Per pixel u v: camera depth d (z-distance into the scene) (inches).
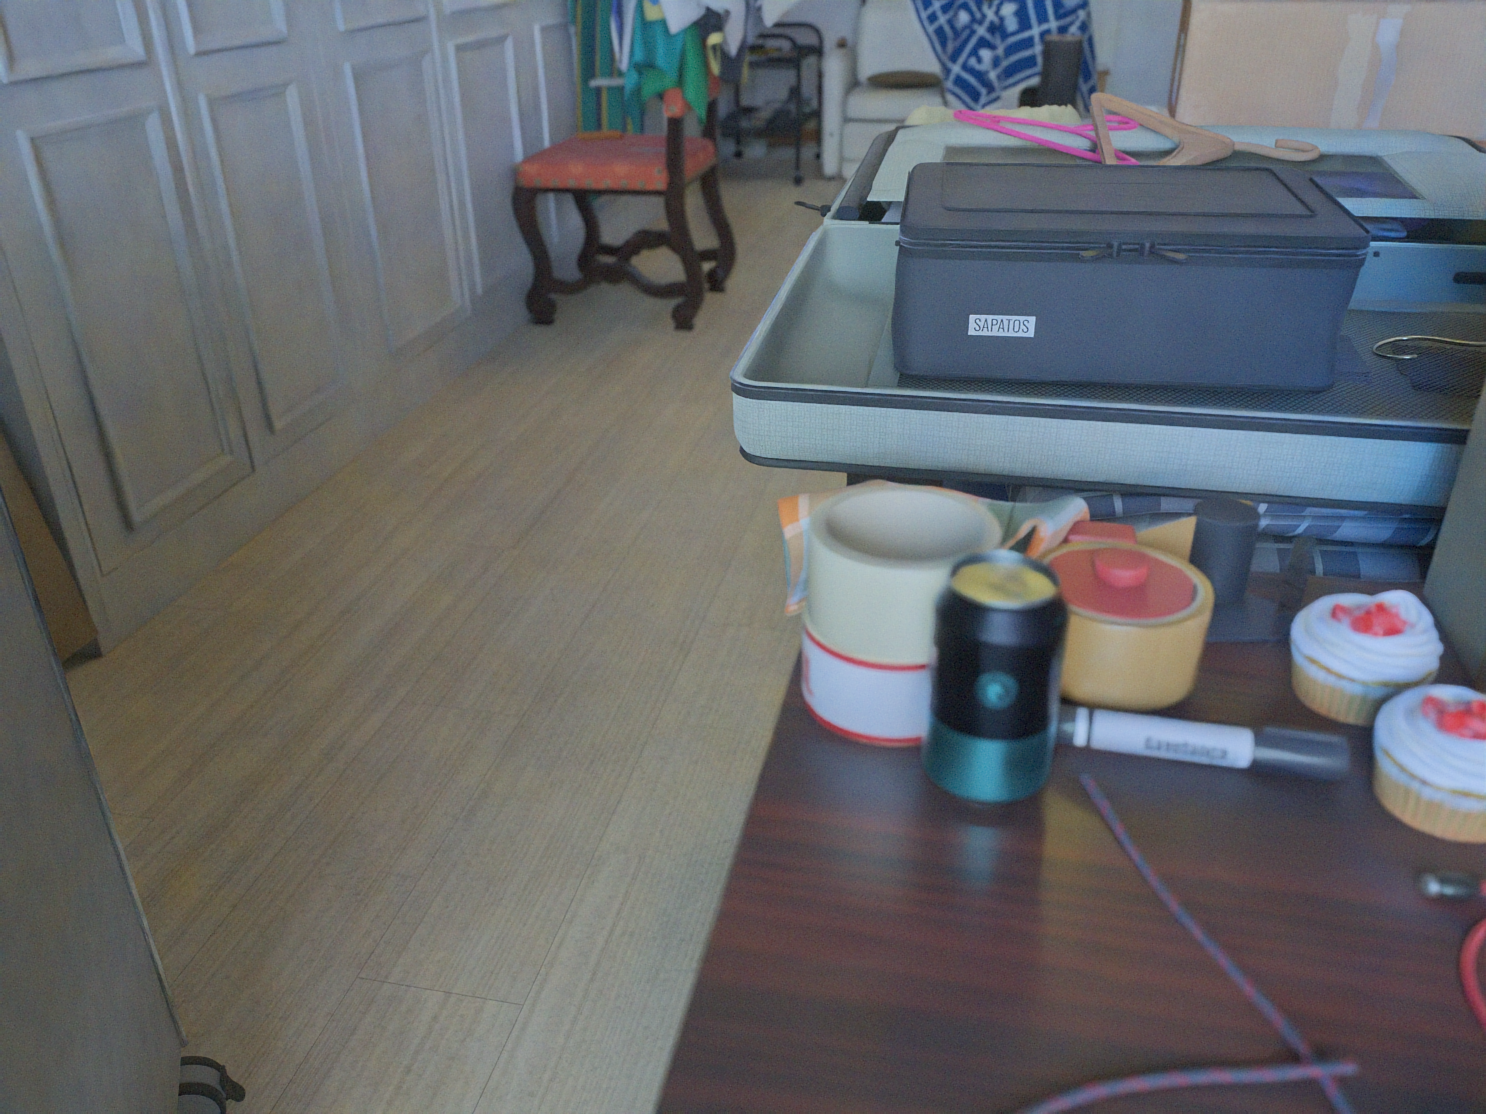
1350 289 34.67
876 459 34.28
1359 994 17.12
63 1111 29.66
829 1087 15.84
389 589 80.92
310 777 63.01
